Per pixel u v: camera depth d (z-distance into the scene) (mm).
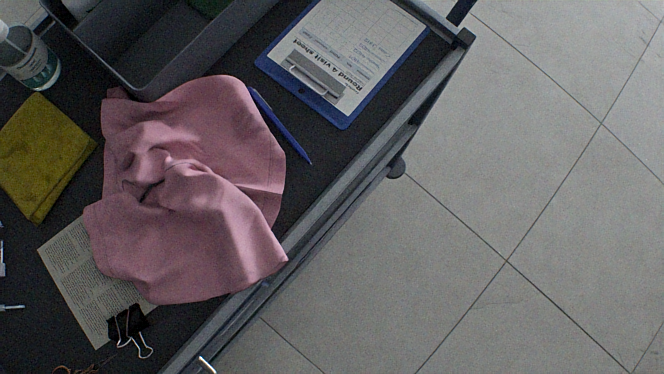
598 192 1605
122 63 696
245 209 622
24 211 642
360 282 1547
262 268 613
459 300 1532
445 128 1654
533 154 1634
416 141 1644
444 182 1614
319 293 1541
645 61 1719
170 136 632
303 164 667
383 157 1035
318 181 662
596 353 1485
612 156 1633
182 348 617
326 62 694
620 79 1700
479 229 1581
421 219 1589
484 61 1708
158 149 633
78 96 690
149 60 697
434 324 1517
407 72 695
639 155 1635
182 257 625
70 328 619
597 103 1677
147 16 682
